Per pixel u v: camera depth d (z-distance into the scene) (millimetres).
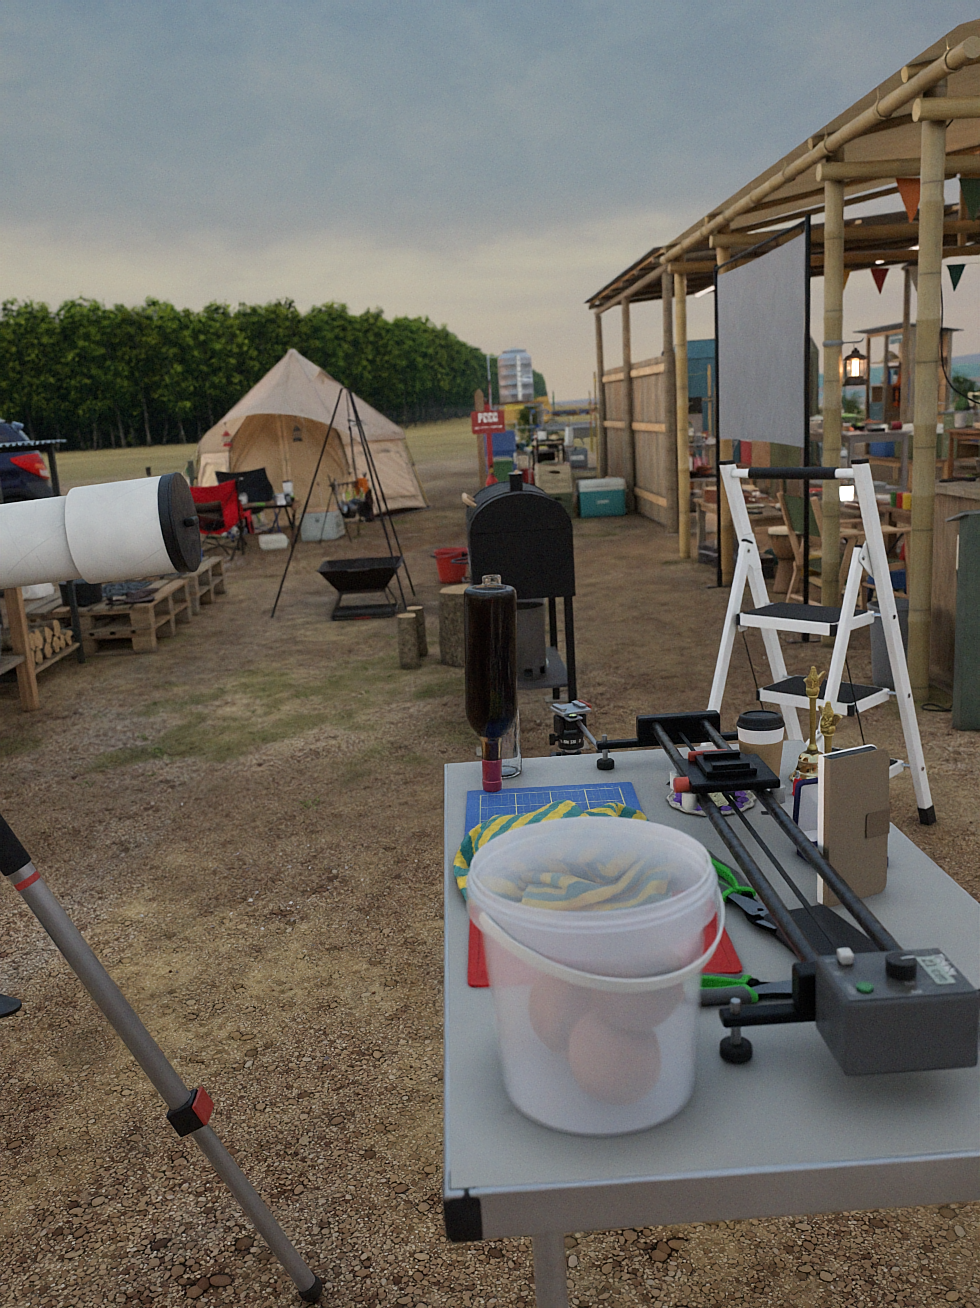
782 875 1150
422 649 5932
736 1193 797
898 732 4149
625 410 12601
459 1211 791
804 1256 1668
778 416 5953
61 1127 2085
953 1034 834
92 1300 1668
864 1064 837
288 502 11503
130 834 3586
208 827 3606
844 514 7765
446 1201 790
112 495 1336
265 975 2617
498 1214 794
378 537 11624
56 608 6610
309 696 5235
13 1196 1907
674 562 8781
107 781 4146
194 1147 2008
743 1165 799
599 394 14788
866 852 1194
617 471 14172
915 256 8414
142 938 2847
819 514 5715
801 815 1327
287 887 3099
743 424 6662
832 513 5429
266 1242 1614
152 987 2593
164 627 6931
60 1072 2270
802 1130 833
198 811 3762
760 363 6222
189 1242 1774
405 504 14695
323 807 3726
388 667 5736
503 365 18865
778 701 3147
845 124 4945
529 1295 1627
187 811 3768
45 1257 1761
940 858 3031
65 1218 1846
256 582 9098
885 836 1201
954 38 3793
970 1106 848
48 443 5802
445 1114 880
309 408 13037
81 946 1499
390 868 3190
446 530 12190
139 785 4076
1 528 1334
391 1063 2230
